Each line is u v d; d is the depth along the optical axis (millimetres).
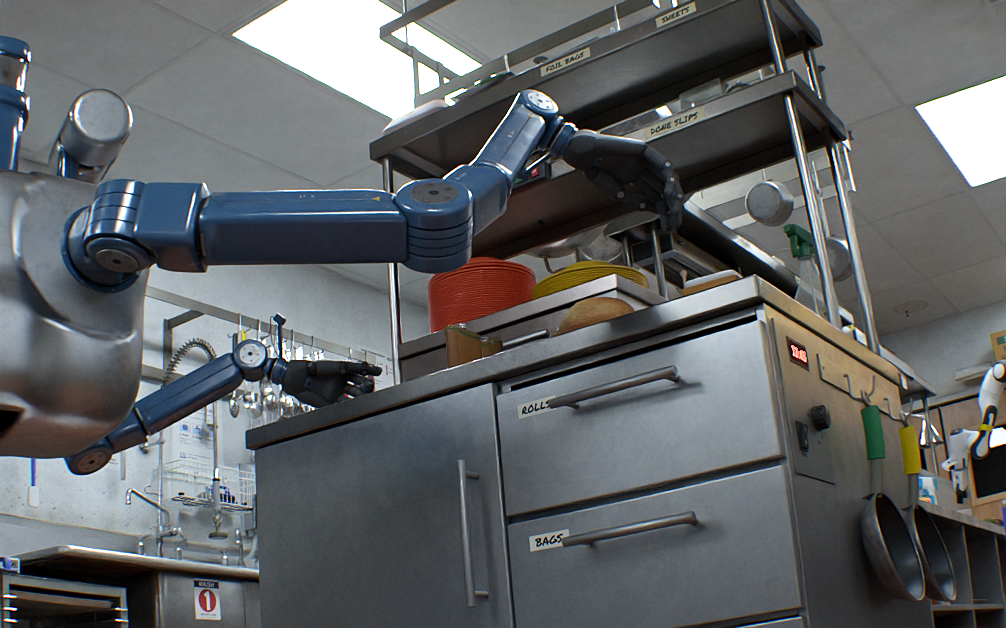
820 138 2468
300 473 2183
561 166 2522
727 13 2463
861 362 2064
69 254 1705
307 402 2590
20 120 1755
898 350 8156
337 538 2087
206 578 4094
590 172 2041
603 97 2784
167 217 1629
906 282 7216
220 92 4488
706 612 1620
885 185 5792
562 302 2424
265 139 4886
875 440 1864
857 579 1754
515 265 2692
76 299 1697
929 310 7811
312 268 6207
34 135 4617
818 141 2470
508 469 1893
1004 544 5820
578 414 1836
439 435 1998
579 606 1751
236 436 5425
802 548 1585
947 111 5047
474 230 1726
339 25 4140
